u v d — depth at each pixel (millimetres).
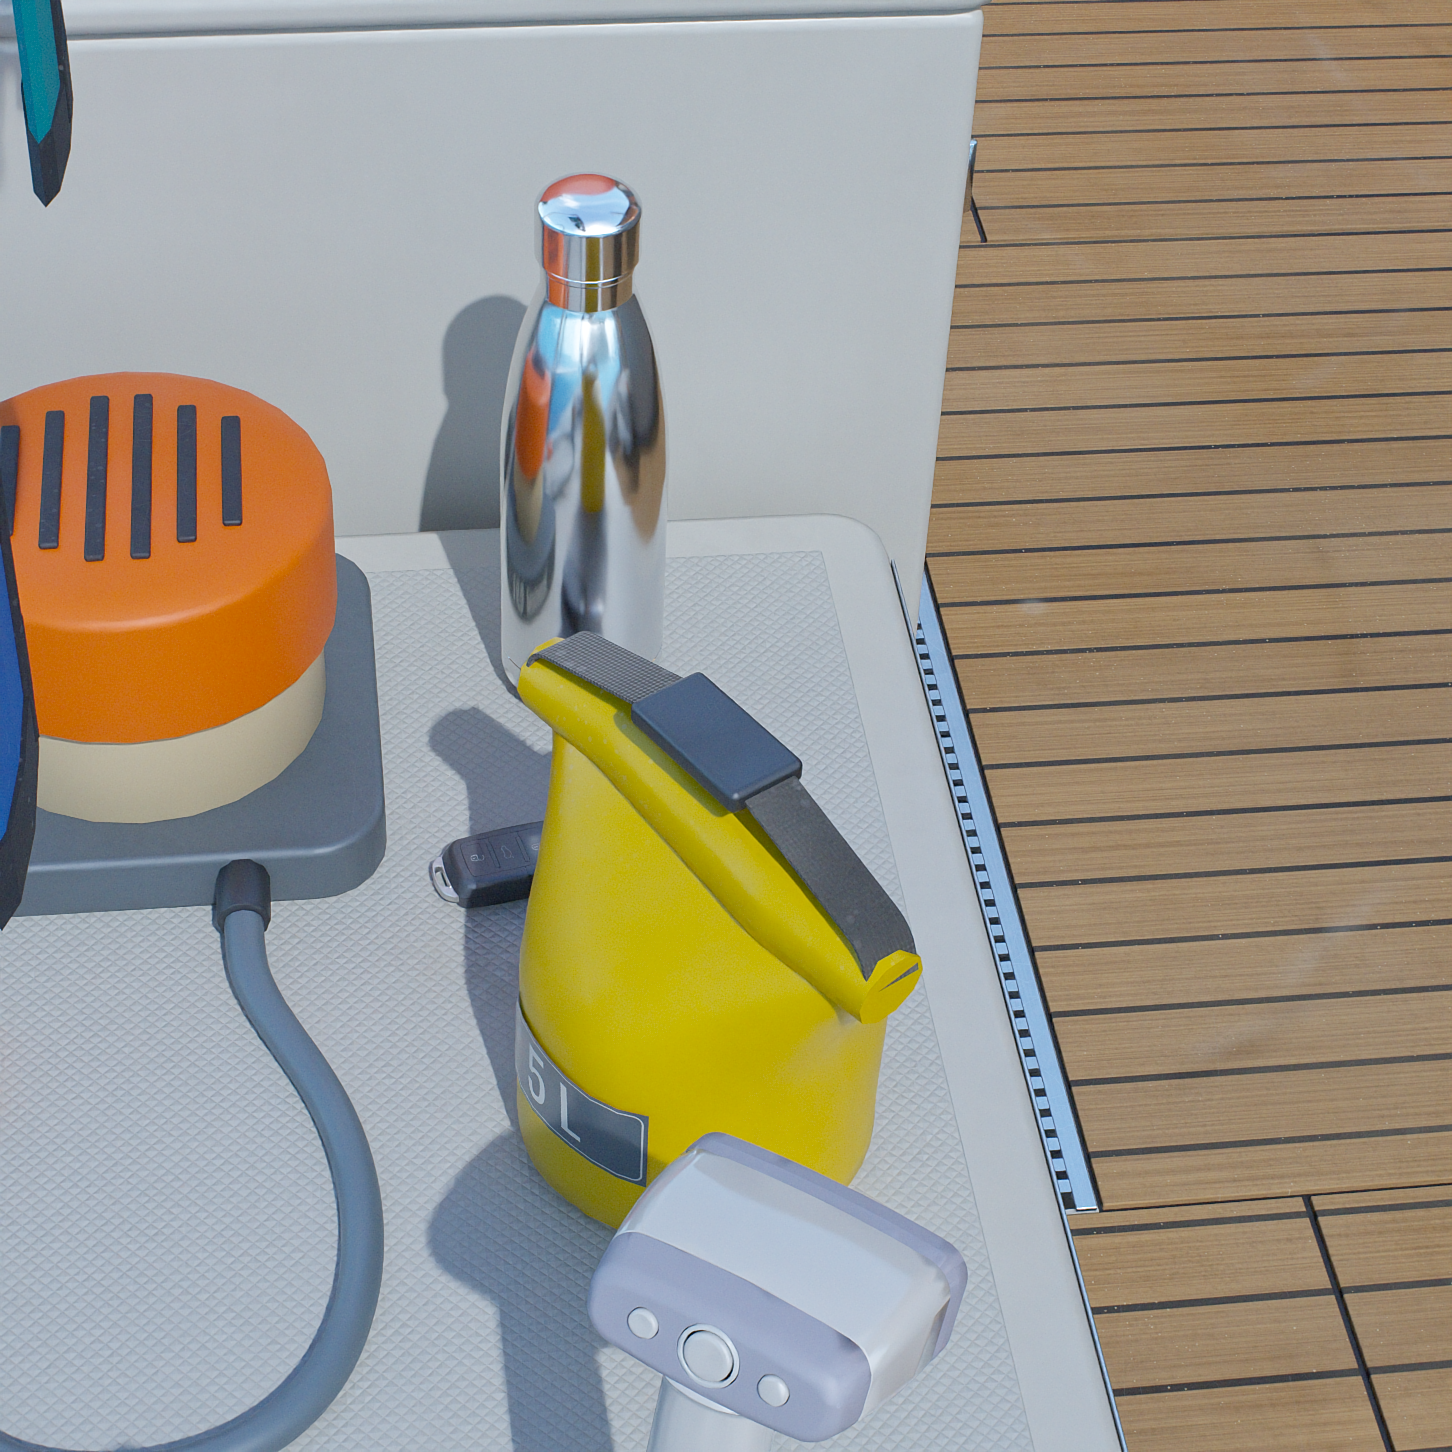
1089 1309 1164
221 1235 1162
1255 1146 1843
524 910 1294
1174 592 2222
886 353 1493
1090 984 1935
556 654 1135
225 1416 1103
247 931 1247
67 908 1276
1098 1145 1838
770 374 1493
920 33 1377
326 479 1273
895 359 1496
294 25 1330
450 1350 1128
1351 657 2178
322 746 1319
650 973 1094
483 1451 1097
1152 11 2841
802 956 1054
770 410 1508
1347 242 2570
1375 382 2424
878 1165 1201
